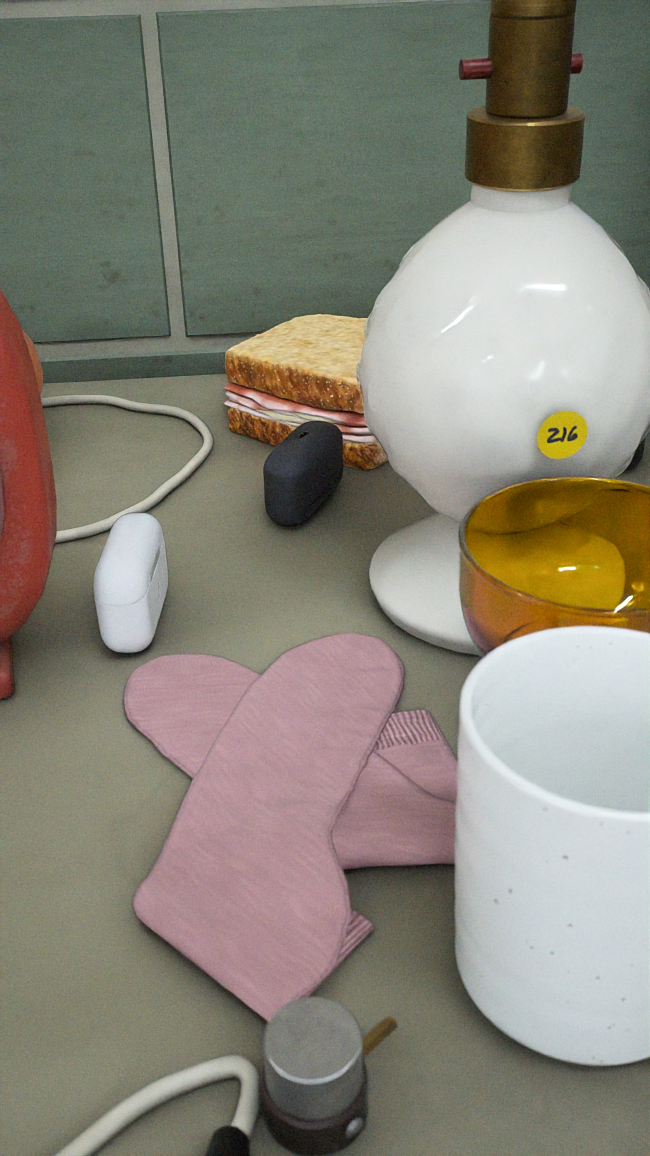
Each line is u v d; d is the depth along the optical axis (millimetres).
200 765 413
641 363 413
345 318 689
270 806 387
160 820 394
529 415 403
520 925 282
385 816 376
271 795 394
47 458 430
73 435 665
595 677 320
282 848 364
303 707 436
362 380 451
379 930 351
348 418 605
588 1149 290
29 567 429
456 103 685
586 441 413
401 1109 300
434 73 675
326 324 673
